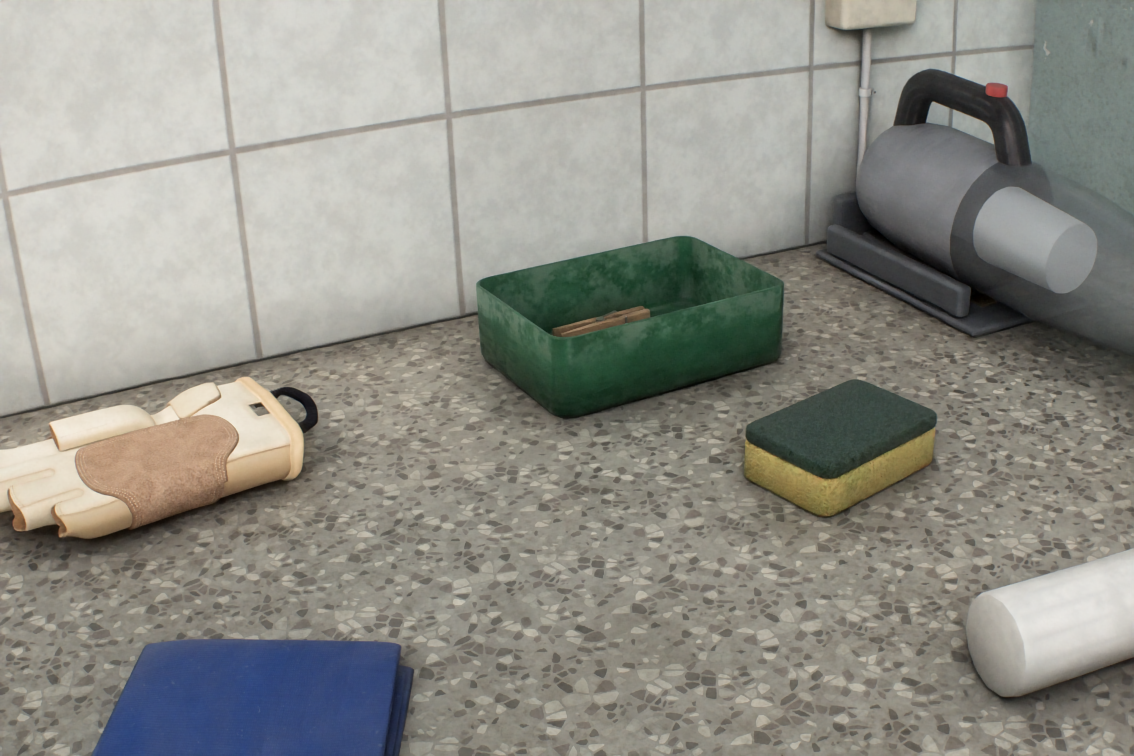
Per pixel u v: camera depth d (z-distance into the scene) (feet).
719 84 3.081
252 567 2.065
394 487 2.296
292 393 2.433
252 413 2.368
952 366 2.678
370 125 2.736
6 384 2.583
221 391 2.442
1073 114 3.430
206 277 2.701
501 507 2.222
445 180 2.864
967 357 2.717
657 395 2.602
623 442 2.424
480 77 2.805
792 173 3.279
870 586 1.957
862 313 2.959
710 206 3.206
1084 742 1.588
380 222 2.834
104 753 1.592
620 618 1.912
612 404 2.543
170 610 1.954
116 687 1.773
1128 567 1.695
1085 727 1.615
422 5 2.681
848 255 3.187
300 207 2.737
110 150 2.503
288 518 2.206
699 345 2.592
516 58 2.825
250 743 1.618
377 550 2.106
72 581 2.030
